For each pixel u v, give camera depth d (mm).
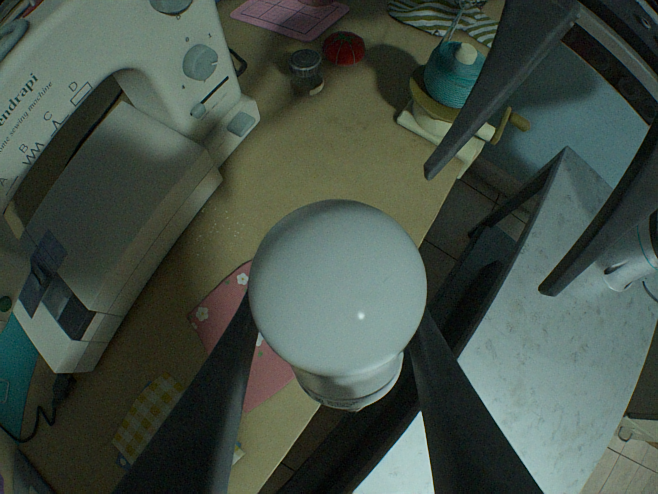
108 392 308
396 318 64
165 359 323
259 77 428
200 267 352
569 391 459
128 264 291
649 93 85
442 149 99
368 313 62
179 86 260
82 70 162
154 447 50
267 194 377
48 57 130
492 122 979
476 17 478
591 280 517
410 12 453
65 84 156
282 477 931
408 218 371
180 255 355
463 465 50
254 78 428
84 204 291
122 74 253
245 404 311
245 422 307
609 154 741
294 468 942
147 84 242
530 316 498
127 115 323
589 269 523
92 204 291
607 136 701
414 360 85
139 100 294
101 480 274
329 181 382
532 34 87
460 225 1184
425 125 384
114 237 282
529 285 513
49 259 274
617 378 461
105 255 277
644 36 63
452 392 65
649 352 691
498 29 92
